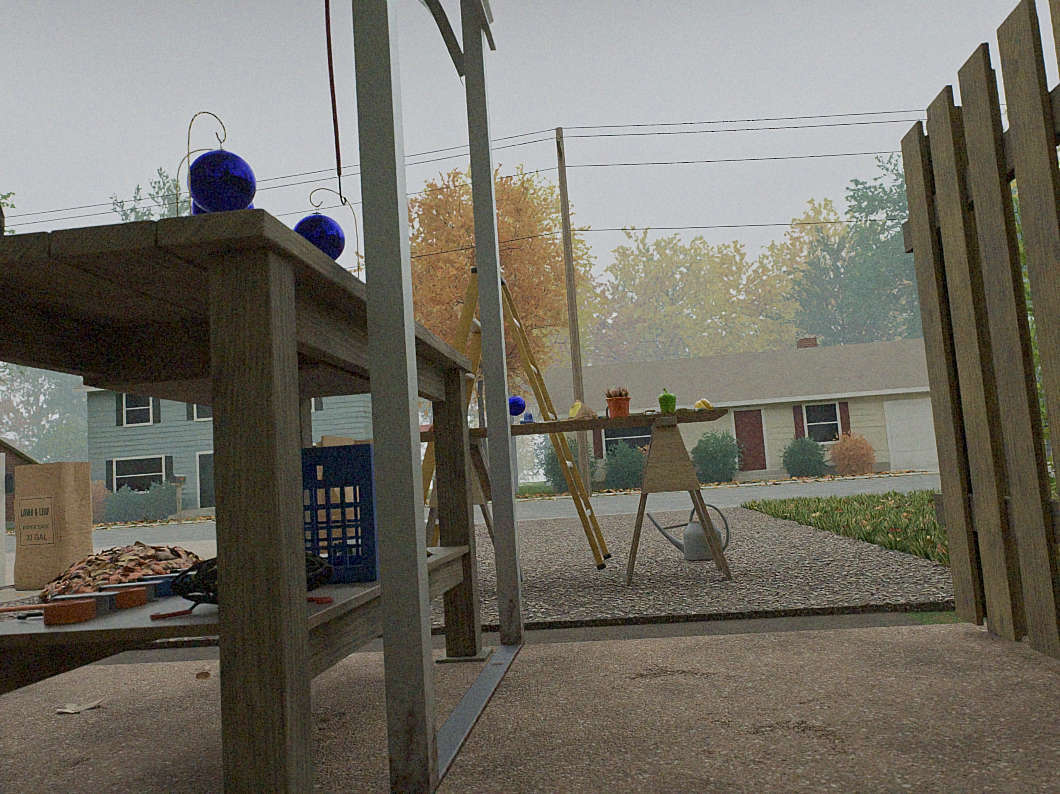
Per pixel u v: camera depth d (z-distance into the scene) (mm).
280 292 1157
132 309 1438
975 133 1938
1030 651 2006
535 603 3364
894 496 9642
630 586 3660
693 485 3679
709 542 4045
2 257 1121
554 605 3266
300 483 1174
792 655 2136
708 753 1445
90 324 1519
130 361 1556
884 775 1290
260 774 1063
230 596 1090
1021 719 1511
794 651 2180
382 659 2445
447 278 24095
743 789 1273
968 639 2179
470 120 2664
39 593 5242
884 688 1774
